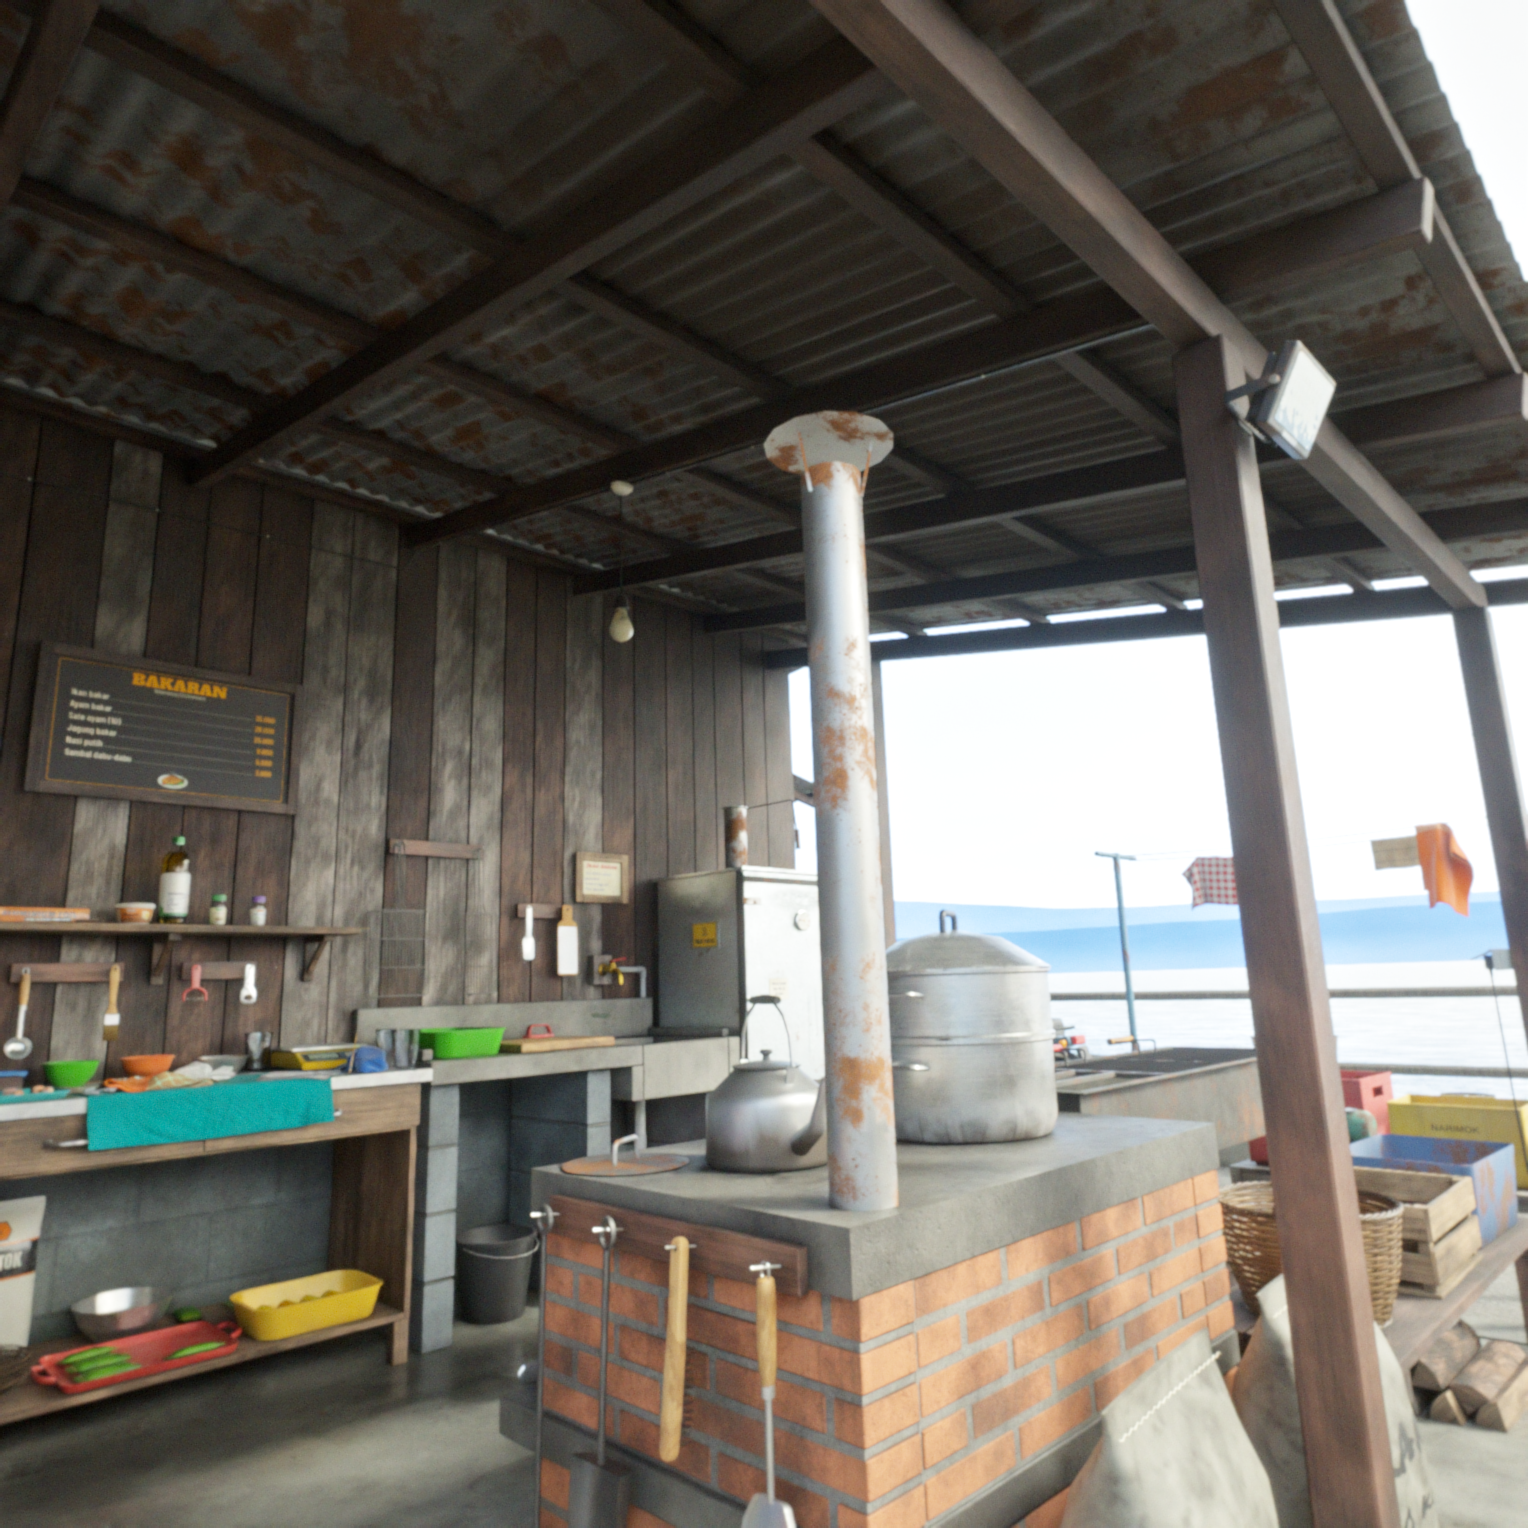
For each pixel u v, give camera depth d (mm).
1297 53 1466
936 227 1894
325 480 3752
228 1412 2678
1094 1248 1611
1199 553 1737
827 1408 1239
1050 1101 1885
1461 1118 3273
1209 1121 2639
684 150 1655
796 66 1481
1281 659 1696
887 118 1666
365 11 1551
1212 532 1726
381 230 2110
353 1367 2974
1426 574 2889
